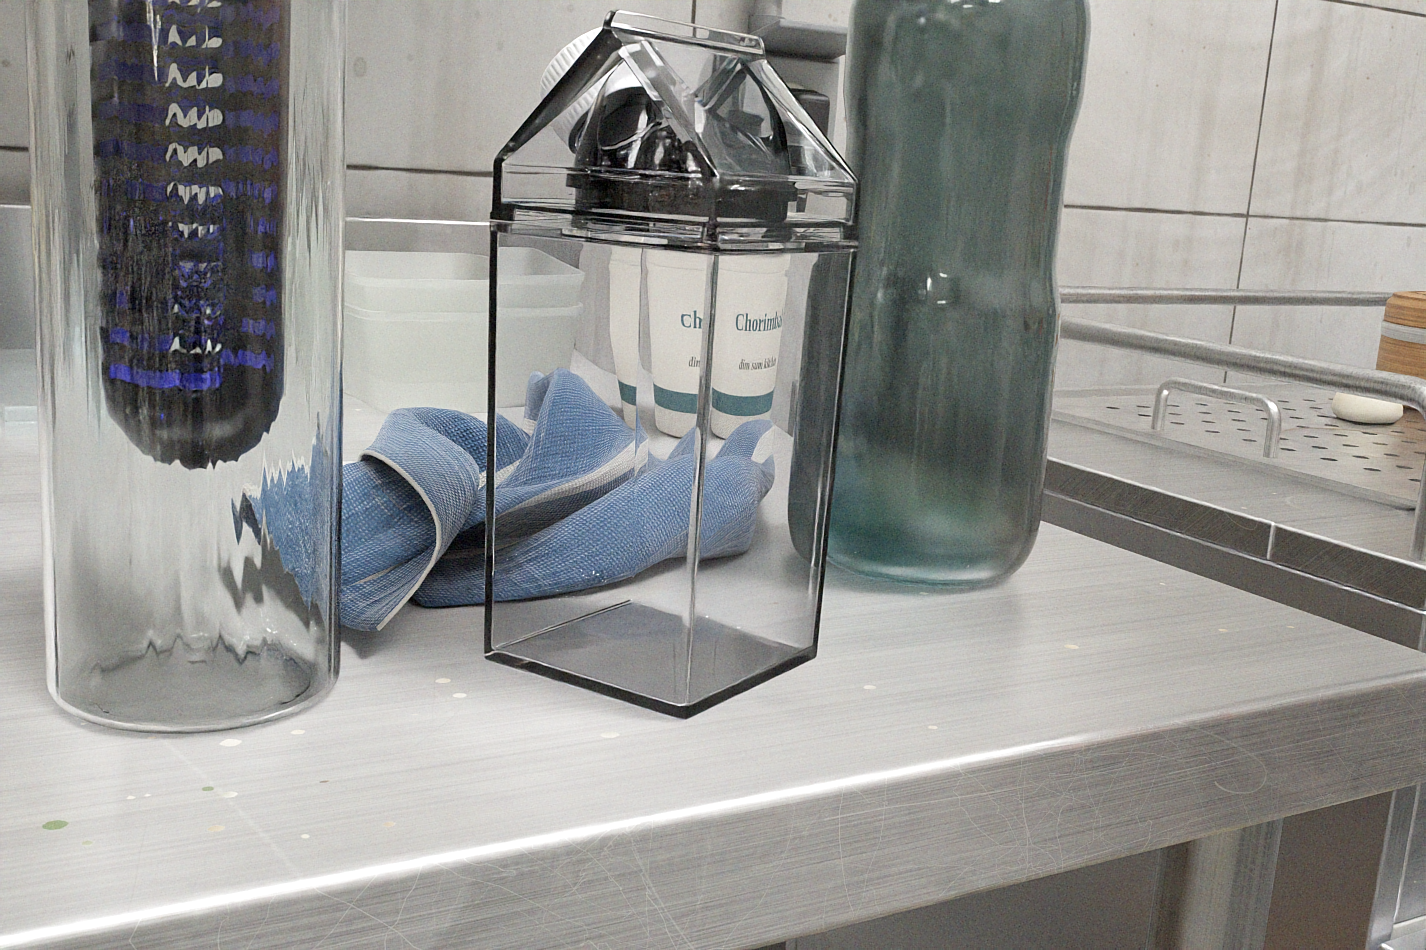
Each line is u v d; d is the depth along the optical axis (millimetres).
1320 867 728
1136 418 1007
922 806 359
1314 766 435
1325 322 1464
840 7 1109
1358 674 446
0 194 855
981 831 371
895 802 354
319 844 297
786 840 339
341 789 322
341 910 287
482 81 984
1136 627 479
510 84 994
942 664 430
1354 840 710
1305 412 1087
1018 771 373
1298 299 1269
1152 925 507
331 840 299
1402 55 1436
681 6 1044
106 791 314
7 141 851
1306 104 1384
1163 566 559
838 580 511
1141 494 816
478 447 545
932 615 477
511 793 326
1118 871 846
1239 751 416
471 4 969
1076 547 579
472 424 542
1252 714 416
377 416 756
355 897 288
